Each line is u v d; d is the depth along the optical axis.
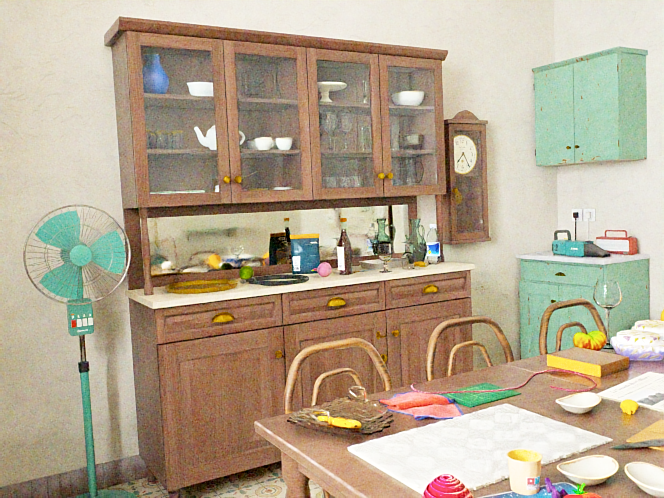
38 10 2.783
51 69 2.818
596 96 3.860
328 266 3.124
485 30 4.100
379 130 3.333
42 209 2.822
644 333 2.012
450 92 3.973
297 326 2.929
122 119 2.842
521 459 1.176
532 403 1.621
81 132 2.891
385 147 3.357
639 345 1.959
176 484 2.668
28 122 2.780
